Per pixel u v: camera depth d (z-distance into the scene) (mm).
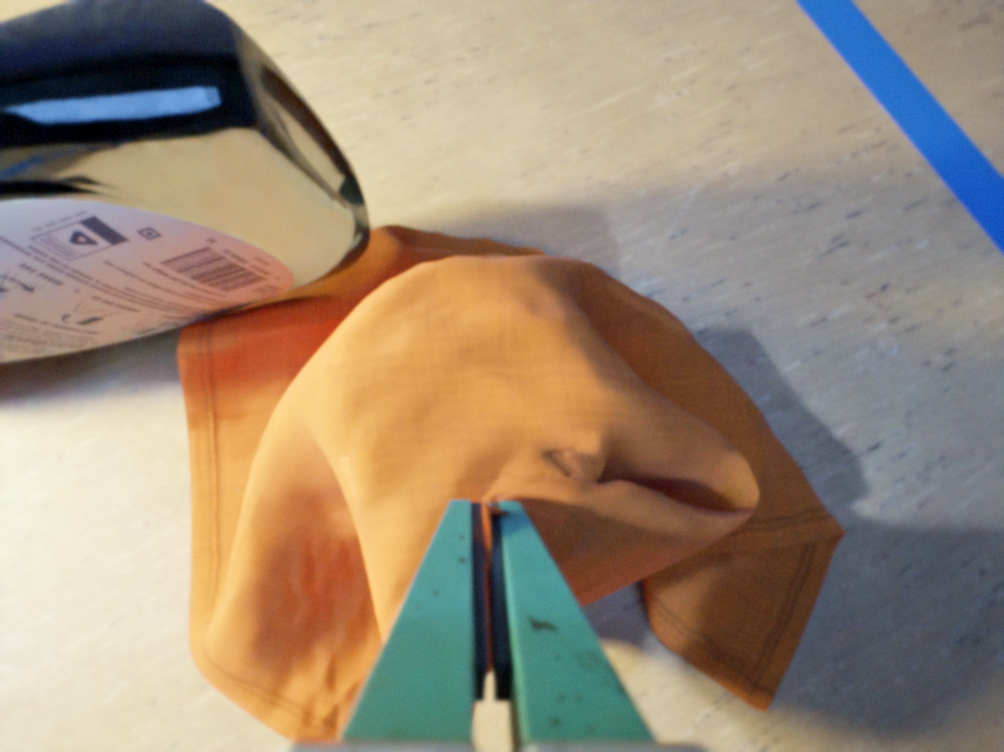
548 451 106
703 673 180
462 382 107
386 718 54
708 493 128
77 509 185
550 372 107
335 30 247
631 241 223
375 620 174
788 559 190
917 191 237
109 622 176
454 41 248
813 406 207
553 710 56
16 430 192
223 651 163
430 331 110
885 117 247
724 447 121
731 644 181
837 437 204
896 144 243
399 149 231
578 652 63
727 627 181
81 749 166
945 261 228
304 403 116
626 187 231
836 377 211
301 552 157
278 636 164
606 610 184
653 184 232
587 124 239
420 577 74
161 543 184
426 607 69
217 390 187
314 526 154
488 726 173
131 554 182
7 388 196
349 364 109
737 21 259
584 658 63
